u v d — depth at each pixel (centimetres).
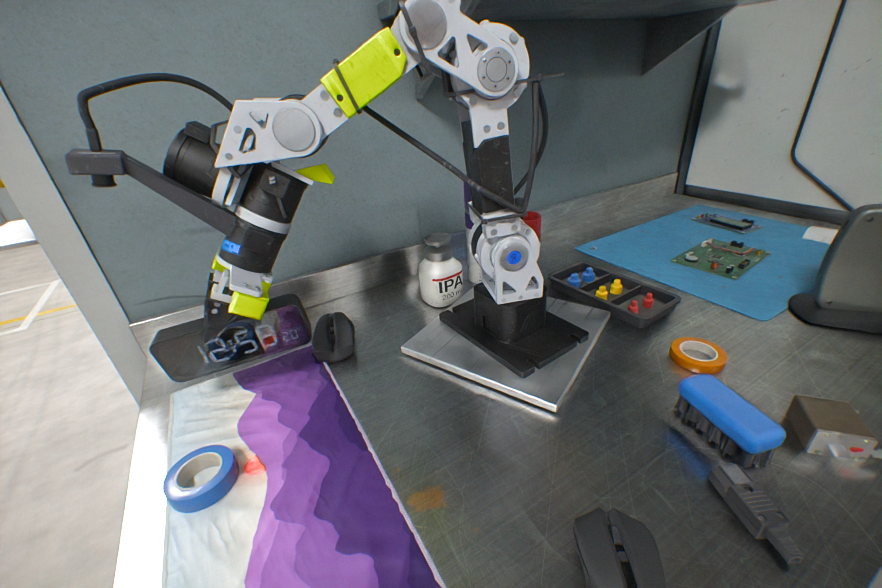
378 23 58.9
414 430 43.1
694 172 110.5
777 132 92.1
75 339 234.5
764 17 87.9
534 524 33.2
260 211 39.6
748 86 94.1
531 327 52.9
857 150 81.7
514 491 36.0
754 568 29.2
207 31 49.3
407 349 54.0
